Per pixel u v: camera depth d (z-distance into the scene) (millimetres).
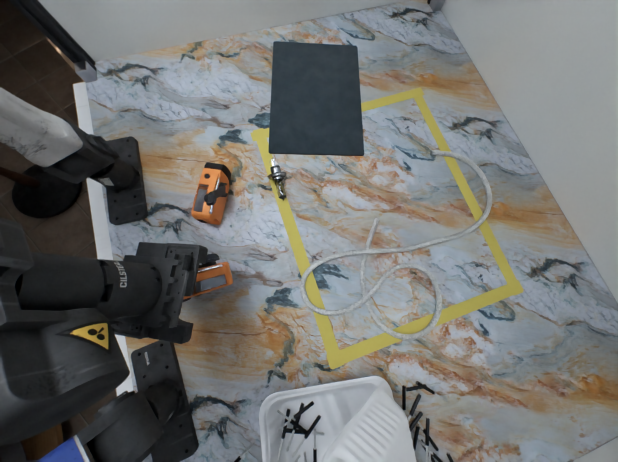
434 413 409
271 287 443
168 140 503
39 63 1520
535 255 490
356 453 240
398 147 533
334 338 428
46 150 303
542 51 465
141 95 525
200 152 500
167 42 550
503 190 522
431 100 570
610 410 427
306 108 539
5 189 1313
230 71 555
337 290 449
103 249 444
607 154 422
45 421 131
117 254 440
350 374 416
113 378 149
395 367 423
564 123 467
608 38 380
